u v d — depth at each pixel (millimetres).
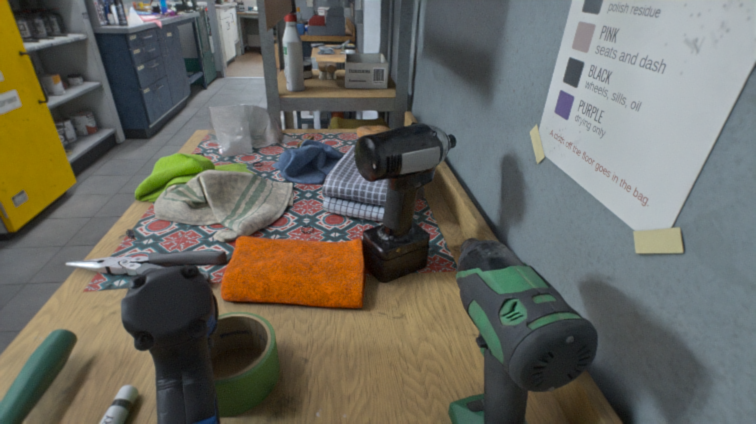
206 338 312
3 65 2008
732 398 251
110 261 544
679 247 283
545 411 387
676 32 281
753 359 238
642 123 314
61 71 2997
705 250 266
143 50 3305
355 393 398
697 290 273
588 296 390
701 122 264
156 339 267
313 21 3097
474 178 688
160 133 3615
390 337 463
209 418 292
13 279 1831
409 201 519
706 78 260
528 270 301
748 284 239
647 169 310
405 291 534
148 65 3390
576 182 403
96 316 476
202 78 5036
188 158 780
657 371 309
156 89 3474
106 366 416
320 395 395
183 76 4210
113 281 531
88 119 3051
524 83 503
